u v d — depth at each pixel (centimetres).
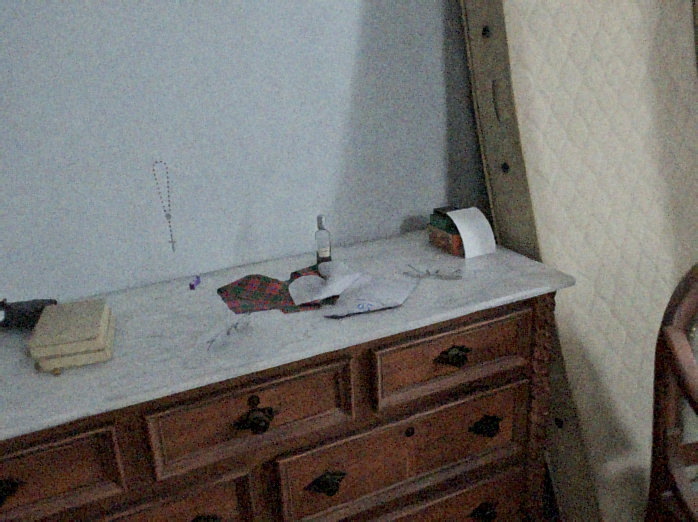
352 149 180.3
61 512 117.7
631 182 179.8
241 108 163.6
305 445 139.6
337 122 176.0
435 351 147.7
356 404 142.4
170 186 161.5
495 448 165.0
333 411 139.3
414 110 185.2
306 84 169.1
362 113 178.4
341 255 177.4
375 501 151.1
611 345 174.4
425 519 162.1
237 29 157.6
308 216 180.3
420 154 190.3
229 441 130.6
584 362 169.6
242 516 136.7
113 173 154.8
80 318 133.8
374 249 180.7
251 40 159.8
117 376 121.1
